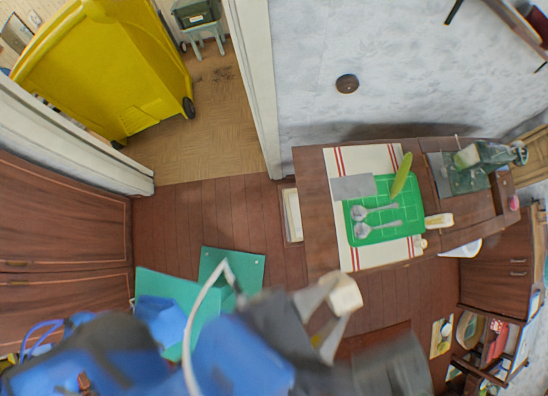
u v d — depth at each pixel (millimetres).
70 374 77
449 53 366
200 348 104
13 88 260
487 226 560
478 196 592
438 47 357
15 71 322
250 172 1454
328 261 579
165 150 1535
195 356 107
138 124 1316
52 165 658
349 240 587
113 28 581
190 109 1457
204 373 99
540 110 463
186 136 1553
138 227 1396
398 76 499
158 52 1031
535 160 578
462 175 614
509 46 239
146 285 583
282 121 735
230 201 1413
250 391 76
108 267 1002
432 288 1186
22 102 345
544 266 390
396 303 1188
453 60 388
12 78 316
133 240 1374
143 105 1203
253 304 163
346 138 918
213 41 1836
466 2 190
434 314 1131
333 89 571
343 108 676
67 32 385
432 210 594
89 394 445
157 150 1541
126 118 1214
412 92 571
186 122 1586
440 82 498
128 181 1149
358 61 453
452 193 601
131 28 678
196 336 539
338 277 280
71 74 653
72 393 107
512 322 509
